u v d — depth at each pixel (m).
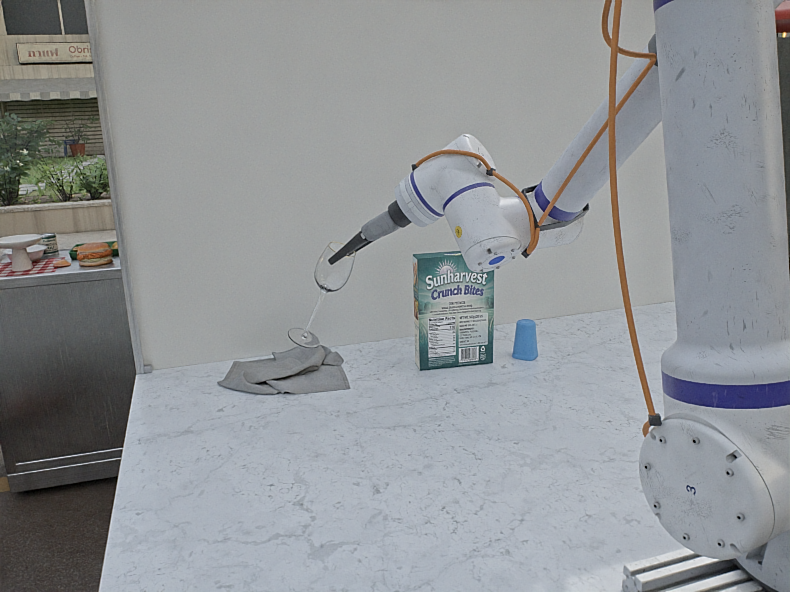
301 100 1.699
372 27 1.706
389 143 1.797
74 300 2.402
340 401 1.537
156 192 1.649
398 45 1.738
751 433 0.669
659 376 1.622
